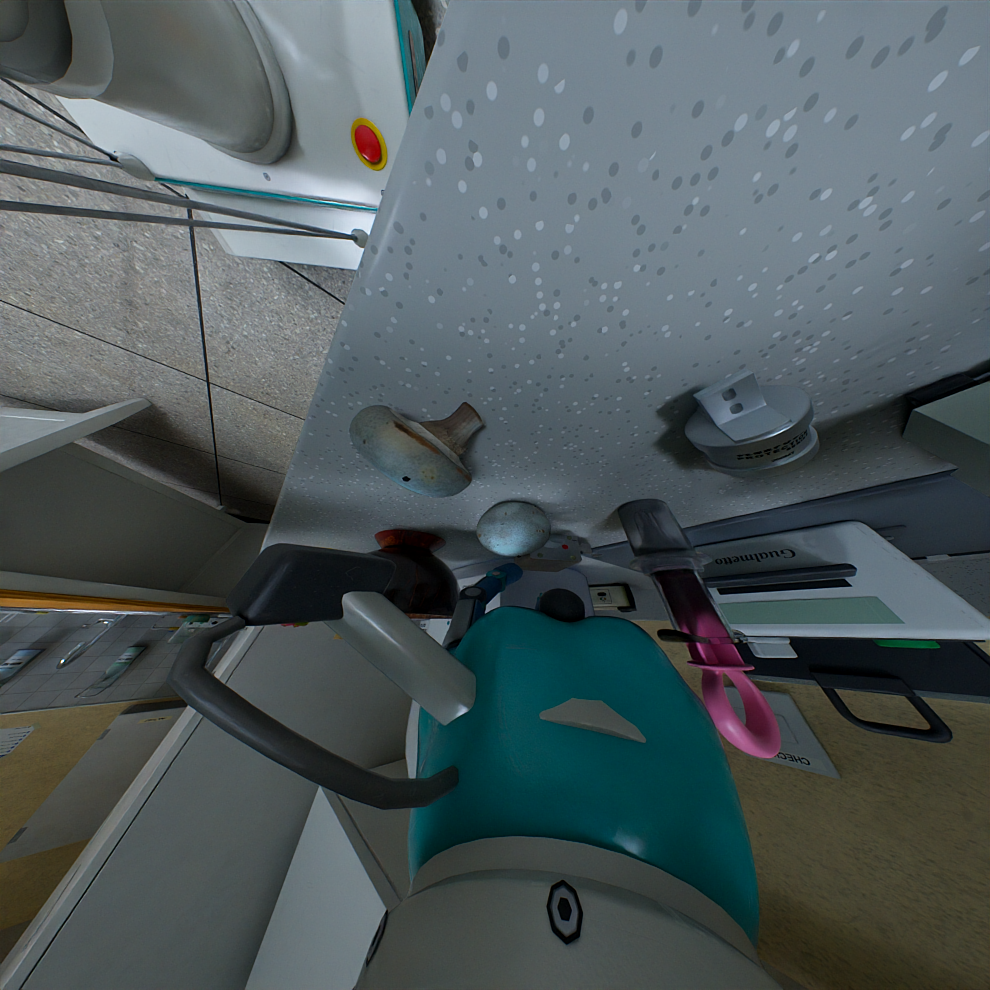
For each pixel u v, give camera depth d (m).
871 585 0.143
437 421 0.082
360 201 0.394
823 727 0.292
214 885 0.430
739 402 0.069
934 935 0.208
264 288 0.657
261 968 0.383
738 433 0.071
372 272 0.055
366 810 0.459
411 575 0.160
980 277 0.055
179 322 0.732
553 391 0.082
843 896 0.239
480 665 0.060
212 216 0.468
